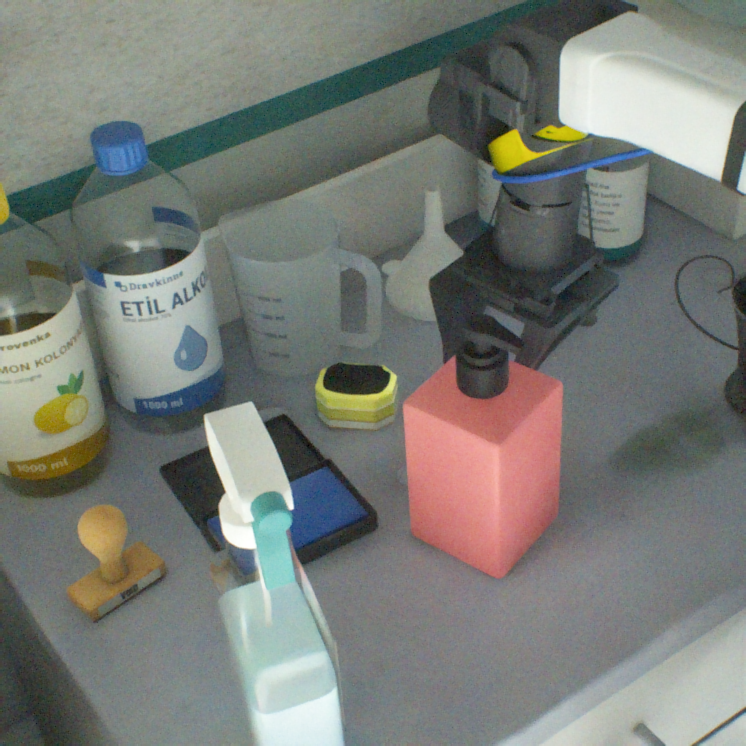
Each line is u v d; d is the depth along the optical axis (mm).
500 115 856
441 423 844
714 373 1057
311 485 966
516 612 881
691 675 942
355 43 1121
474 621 877
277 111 1109
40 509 985
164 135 1057
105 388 1090
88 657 876
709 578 894
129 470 1012
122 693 851
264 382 1083
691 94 743
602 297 969
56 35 963
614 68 777
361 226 1182
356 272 1196
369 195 1169
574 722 873
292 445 1017
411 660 856
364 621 883
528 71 815
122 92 1017
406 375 1078
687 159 766
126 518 972
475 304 983
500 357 837
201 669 862
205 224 1125
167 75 1032
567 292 941
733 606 895
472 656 856
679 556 911
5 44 945
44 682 1107
